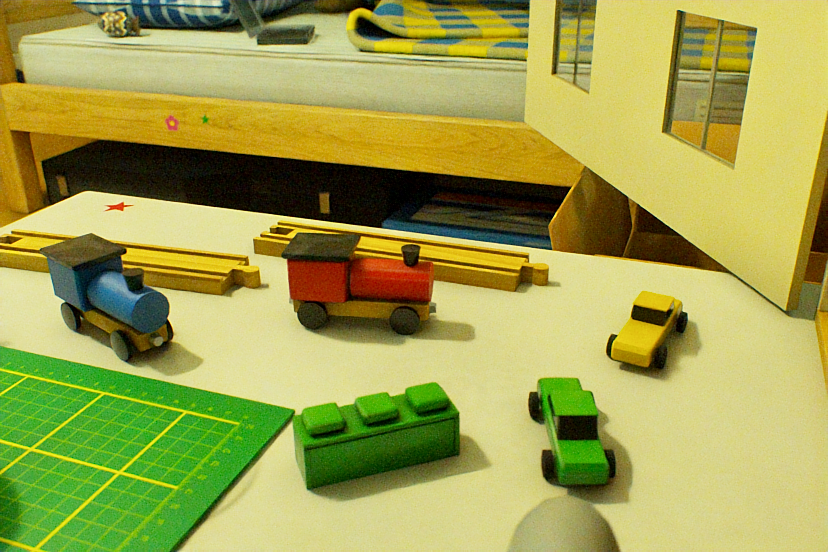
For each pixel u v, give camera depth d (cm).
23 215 205.9
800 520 32.6
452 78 157.7
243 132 173.8
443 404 35.7
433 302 47.5
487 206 185.0
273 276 54.8
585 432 35.1
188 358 44.9
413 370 43.5
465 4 215.7
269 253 58.0
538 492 34.3
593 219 85.5
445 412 35.7
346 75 165.4
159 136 182.2
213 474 35.2
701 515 32.9
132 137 185.0
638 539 31.7
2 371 43.3
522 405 40.3
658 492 34.3
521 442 37.6
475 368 43.6
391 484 34.9
